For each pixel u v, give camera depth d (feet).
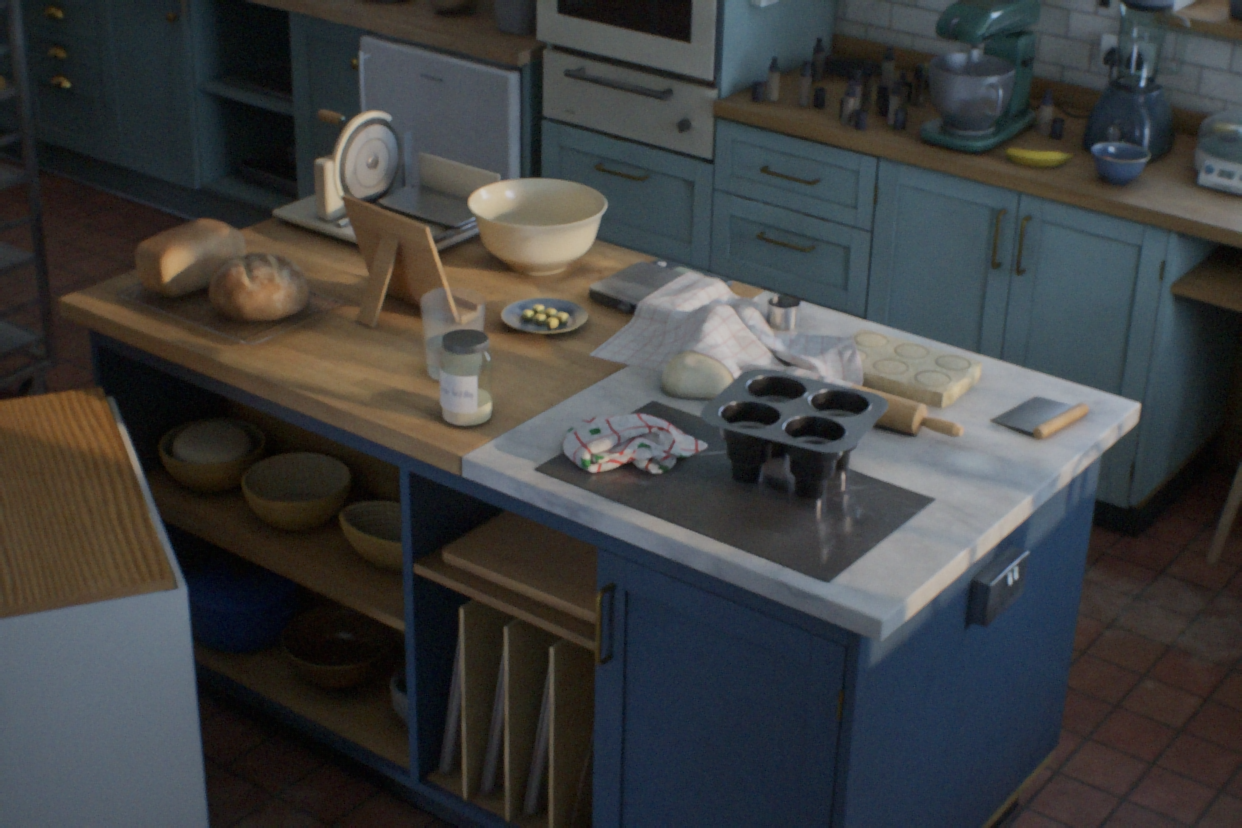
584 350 12.231
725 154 17.181
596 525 10.458
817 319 12.767
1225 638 14.929
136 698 10.621
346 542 12.748
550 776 11.637
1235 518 16.644
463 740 12.017
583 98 17.917
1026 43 16.222
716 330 11.961
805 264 17.101
